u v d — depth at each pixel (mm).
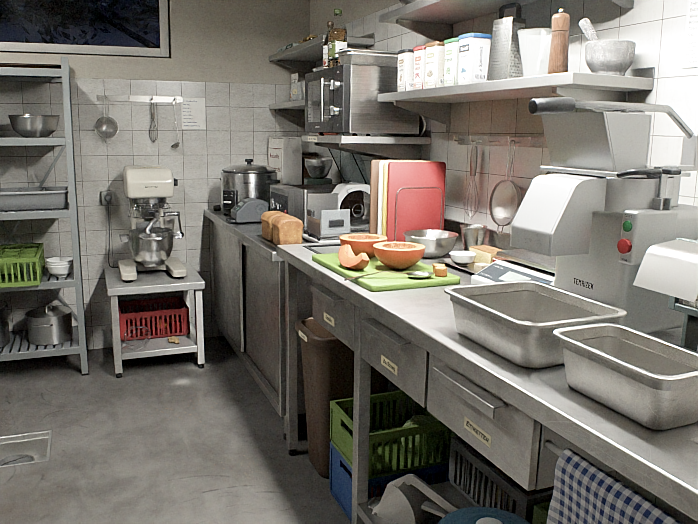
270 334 2957
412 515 1853
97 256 3864
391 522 1891
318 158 4092
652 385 930
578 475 1031
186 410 3107
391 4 3016
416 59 2425
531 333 1178
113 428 2897
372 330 1704
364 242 2096
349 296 1847
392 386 2943
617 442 923
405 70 2493
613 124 1224
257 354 3222
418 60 2412
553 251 1258
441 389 1448
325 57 2956
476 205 2467
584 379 1077
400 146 2801
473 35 2055
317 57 3794
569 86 1624
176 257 3941
